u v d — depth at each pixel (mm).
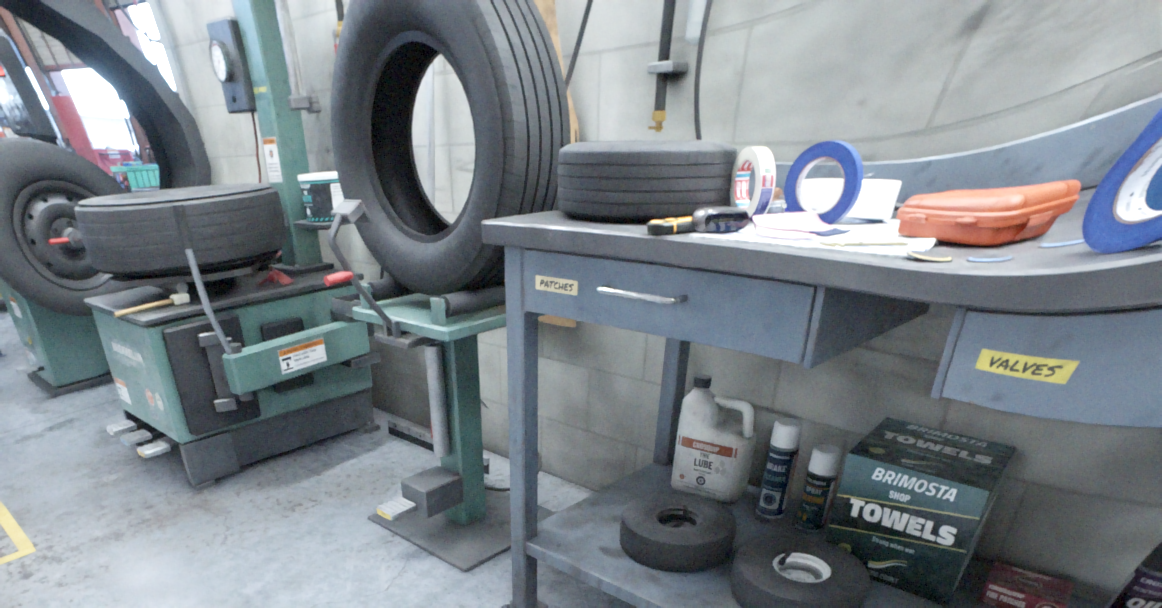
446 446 1997
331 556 2050
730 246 964
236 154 3078
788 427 1559
